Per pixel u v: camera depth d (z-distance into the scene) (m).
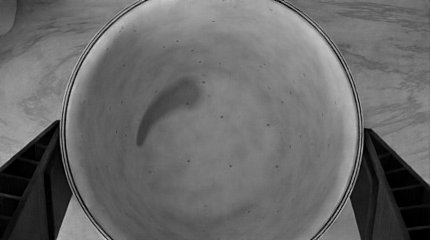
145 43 0.241
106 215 0.218
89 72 0.221
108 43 0.222
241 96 0.275
